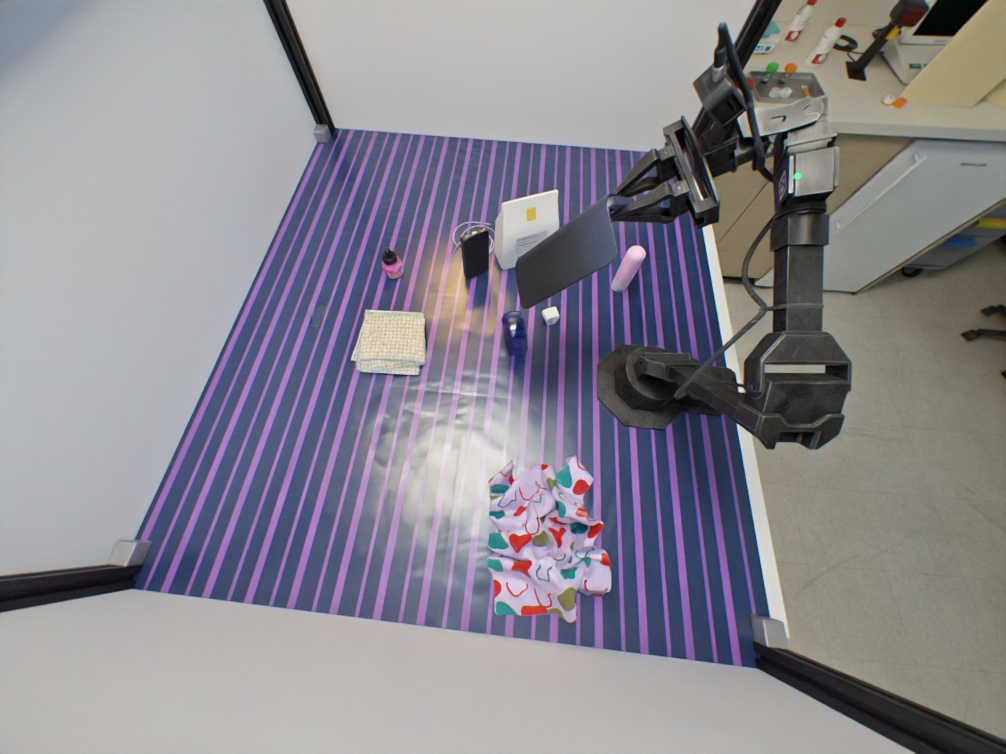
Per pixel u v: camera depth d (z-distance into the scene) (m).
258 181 0.922
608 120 1.080
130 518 0.680
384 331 0.842
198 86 0.731
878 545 1.456
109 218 0.596
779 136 0.409
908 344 1.832
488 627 0.639
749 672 0.593
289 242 0.993
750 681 0.551
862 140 1.199
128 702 0.318
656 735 0.364
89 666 0.371
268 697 0.352
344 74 1.042
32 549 0.538
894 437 1.636
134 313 0.651
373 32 0.943
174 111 0.687
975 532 1.478
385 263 0.902
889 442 1.627
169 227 0.700
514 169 1.118
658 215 0.467
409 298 0.921
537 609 0.644
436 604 0.653
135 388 0.666
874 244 1.605
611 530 0.704
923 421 1.668
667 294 0.931
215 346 0.839
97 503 0.621
